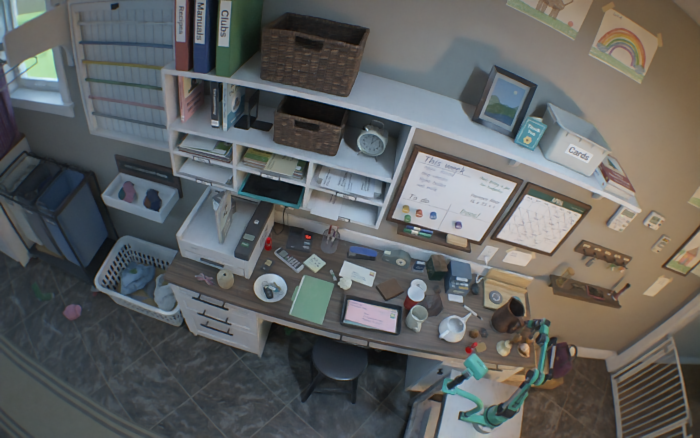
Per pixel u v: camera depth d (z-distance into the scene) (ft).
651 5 2.364
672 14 2.302
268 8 3.502
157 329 6.573
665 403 7.004
